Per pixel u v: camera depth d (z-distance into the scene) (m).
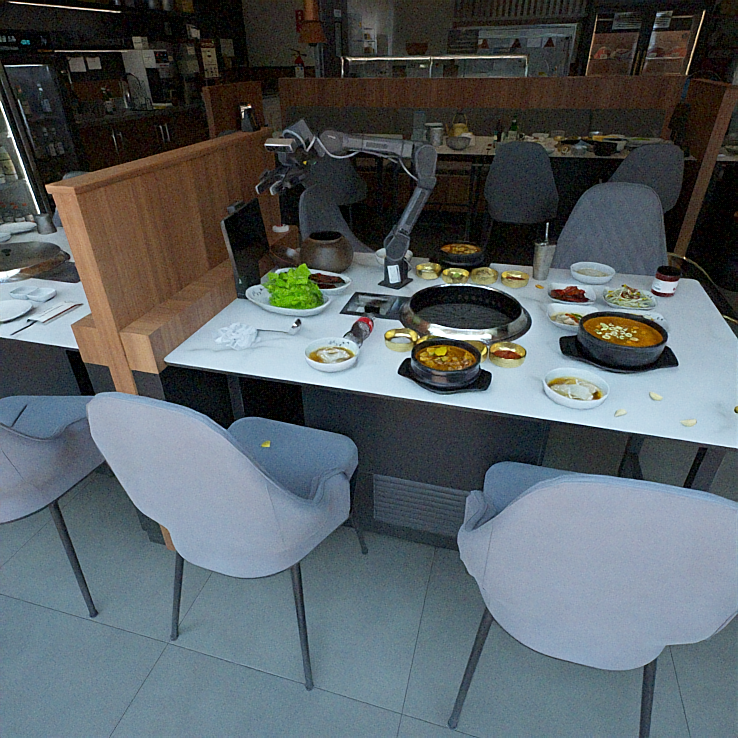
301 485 1.283
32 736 1.240
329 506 1.205
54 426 1.502
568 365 1.243
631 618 0.861
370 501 1.613
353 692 1.308
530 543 0.803
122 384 1.341
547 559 0.816
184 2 5.782
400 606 1.506
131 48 5.114
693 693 1.300
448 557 1.648
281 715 1.266
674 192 3.149
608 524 0.725
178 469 0.944
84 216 1.110
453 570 1.607
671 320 1.439
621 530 0.726
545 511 0.743
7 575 1.618
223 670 1.359
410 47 5.038
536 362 1.257
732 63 6.164
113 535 1.743
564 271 1.765
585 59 6.002
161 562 1.648
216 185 1.574
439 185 4.814
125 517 1.810
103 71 5.119
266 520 0.985
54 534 1.752
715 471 1.216
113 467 1.040
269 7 7.211
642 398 1.123
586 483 0.695
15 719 1.272
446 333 1.351
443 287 1.600
